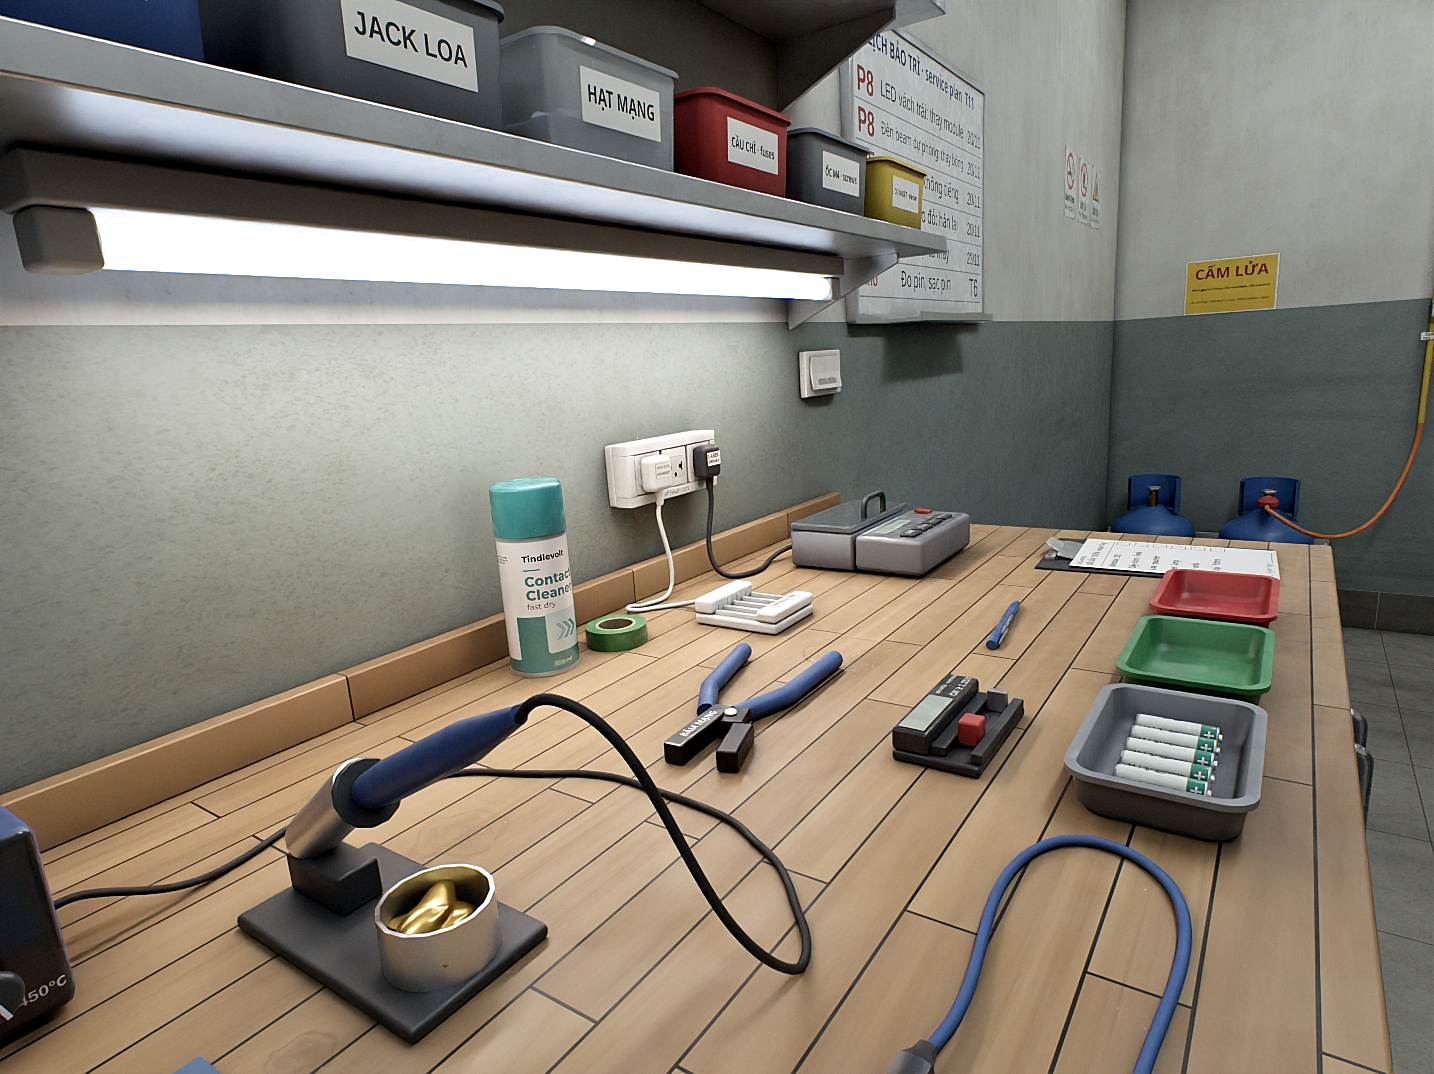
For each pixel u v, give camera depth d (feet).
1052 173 7.955
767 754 1.904
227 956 1.343
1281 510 10.192
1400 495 9.761
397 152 1.522
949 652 2.459
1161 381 10.908
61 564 1.728
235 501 2.005
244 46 1.471
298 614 2.154
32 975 1.192
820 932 1.310
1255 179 9.892
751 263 3.050
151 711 1.888
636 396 3.192
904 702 2.135
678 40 3.241
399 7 1.534
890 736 1.954
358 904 1.397
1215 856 1.435
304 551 2.155
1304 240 9.755
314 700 2.139
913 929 1.303
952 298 5.830
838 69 4.319
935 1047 1.044
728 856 1.525
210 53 1.531
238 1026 1.194
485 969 1.241
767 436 4.007
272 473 2.072
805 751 1.907
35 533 1.688
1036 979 1.186
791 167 2.861
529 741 2.050
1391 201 9.249
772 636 2.698
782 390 4.091
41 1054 1.166
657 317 3.260
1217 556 3.249
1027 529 3.972
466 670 2.535
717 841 1.575
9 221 1.619
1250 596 2.692
